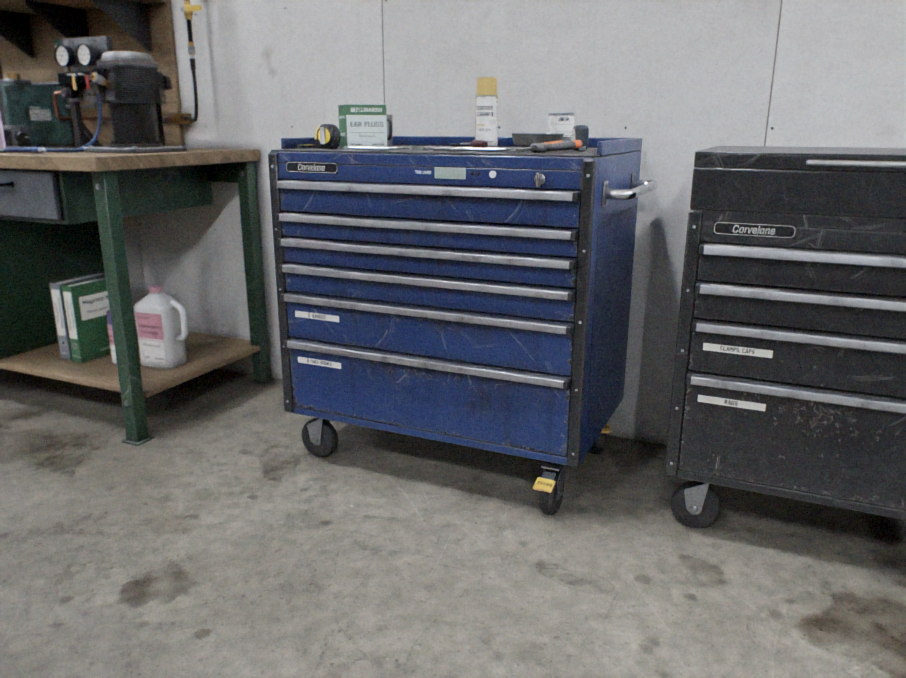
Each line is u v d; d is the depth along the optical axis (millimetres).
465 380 1980
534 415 1920
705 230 1676
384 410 2117
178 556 1802
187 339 3041
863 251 1556
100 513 2000
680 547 1842
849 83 1958
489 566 1762
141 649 1483
